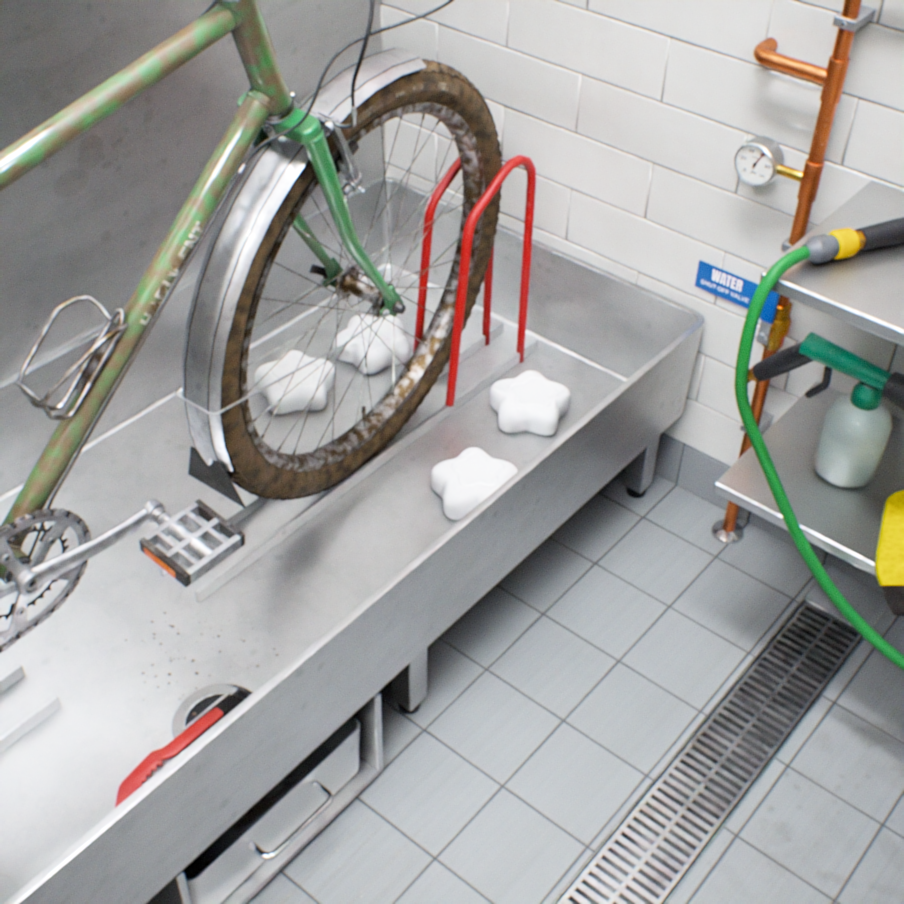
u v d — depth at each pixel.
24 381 1.852
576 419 2.086
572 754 1.826
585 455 1.846
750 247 1.896
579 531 2.181
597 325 2.155
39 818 1.491
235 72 1.926
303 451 2.010
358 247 1.580
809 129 1.728
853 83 1.650
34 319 1.830
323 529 1.874
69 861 1.249
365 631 1.537
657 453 2.266
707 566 2.125
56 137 1.164
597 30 1.875
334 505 1.915
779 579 2.102
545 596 2.062
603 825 1.737
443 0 2.044
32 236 1.761
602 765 1.812
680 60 1.807
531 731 1.855
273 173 1.440
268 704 1.427
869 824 1.746
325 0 2.011
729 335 2.012
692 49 1.784
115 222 1.870
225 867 1.566
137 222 1.905
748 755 1.831
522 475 1.698
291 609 1.751
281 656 1.687
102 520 1.880
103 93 1.190
